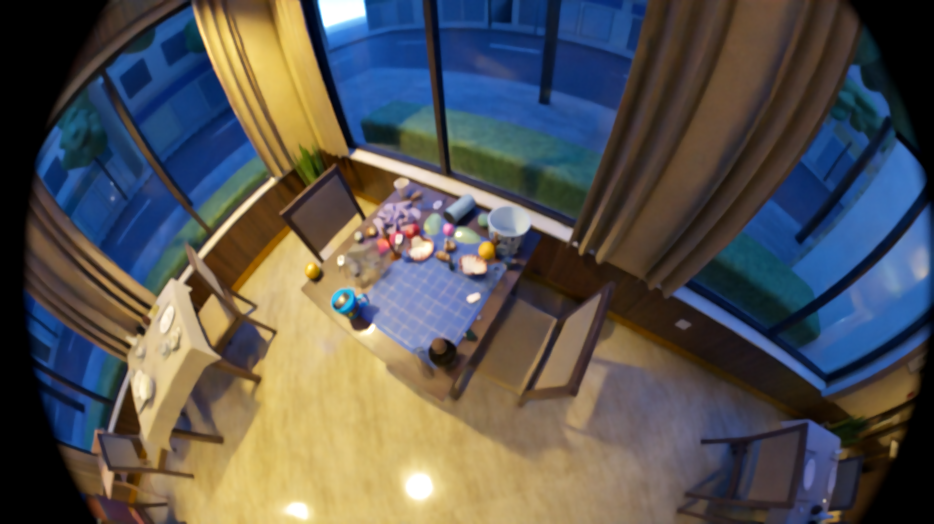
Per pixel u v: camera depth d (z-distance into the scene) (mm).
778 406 1138
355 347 1645
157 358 744
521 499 1138
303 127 1852
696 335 1326
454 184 1677
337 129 1695
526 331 1249
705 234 812
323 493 1084
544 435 1350
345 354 1615
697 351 1420
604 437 1314
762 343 1001
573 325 1000
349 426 1354
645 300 1405
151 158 740
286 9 829
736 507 794
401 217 1263
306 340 1653
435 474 1226
